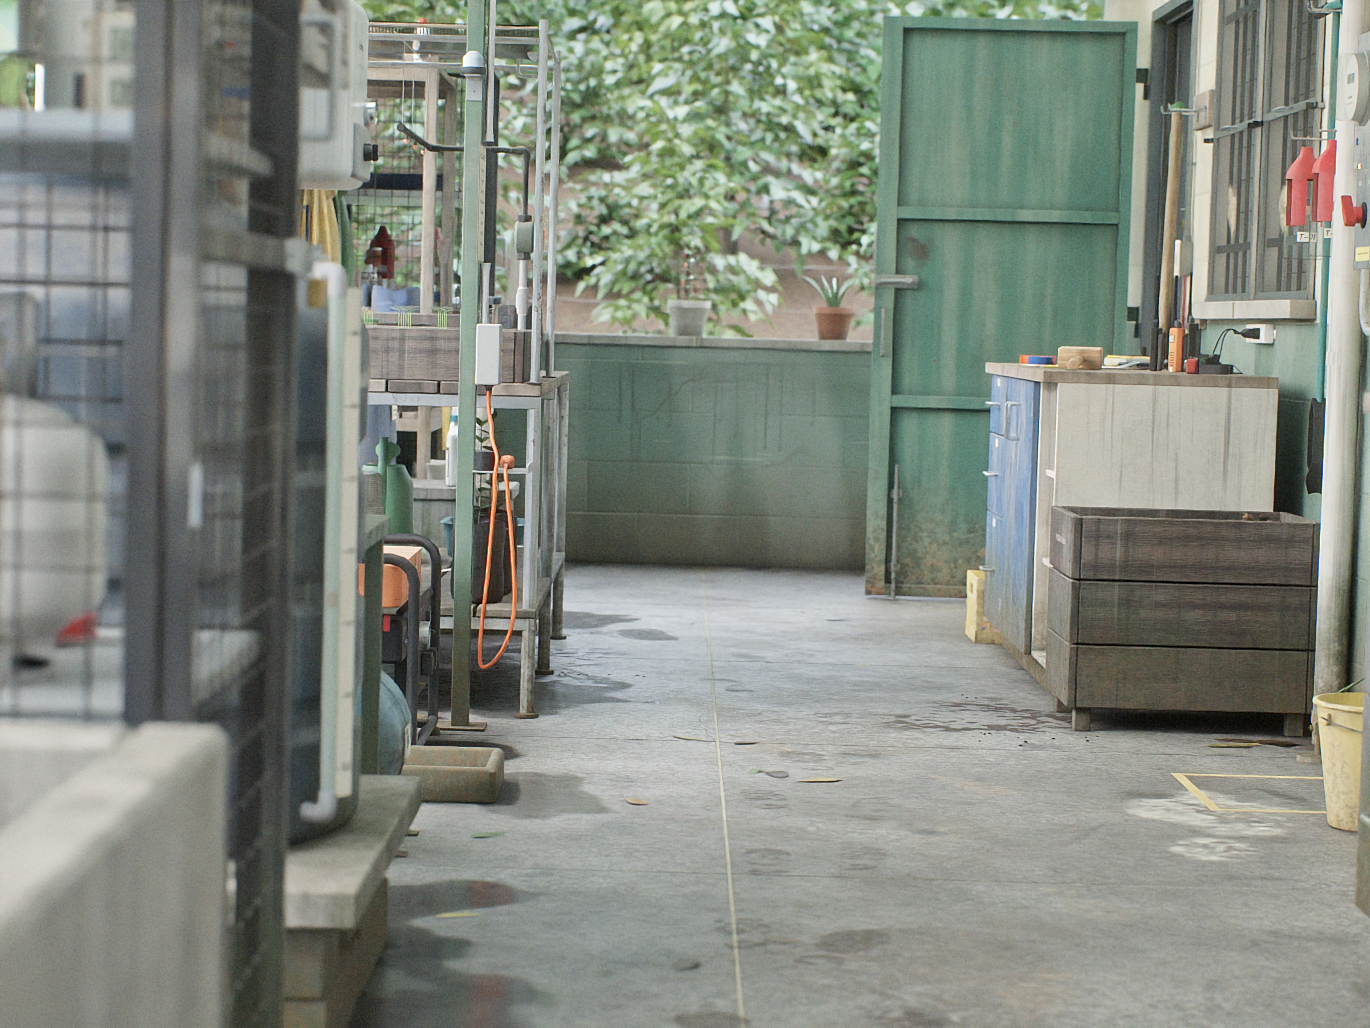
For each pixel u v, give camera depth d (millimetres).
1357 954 4707
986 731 7194
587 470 11799
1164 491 7672
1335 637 7086
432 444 11791
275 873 3152
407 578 6298
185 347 2484
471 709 7325
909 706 7626
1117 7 11317
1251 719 7562
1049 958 4611
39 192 3883
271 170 3135
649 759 6578
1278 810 6111
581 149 23644
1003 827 5813
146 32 2465
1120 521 7190
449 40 7096
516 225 7980
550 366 7932
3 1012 1540
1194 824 5913
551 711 7332
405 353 7168
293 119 3101
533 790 6100
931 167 10524
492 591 7289
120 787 1998
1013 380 8508
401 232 21531
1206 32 9358
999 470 8809
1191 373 7716
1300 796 6314
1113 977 4488
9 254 3781
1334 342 7055
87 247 3811
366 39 5669
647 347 11768
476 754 6186
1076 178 10501
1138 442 7664
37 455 2617
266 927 3156
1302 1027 4198
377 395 7146
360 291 3950
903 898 5062
